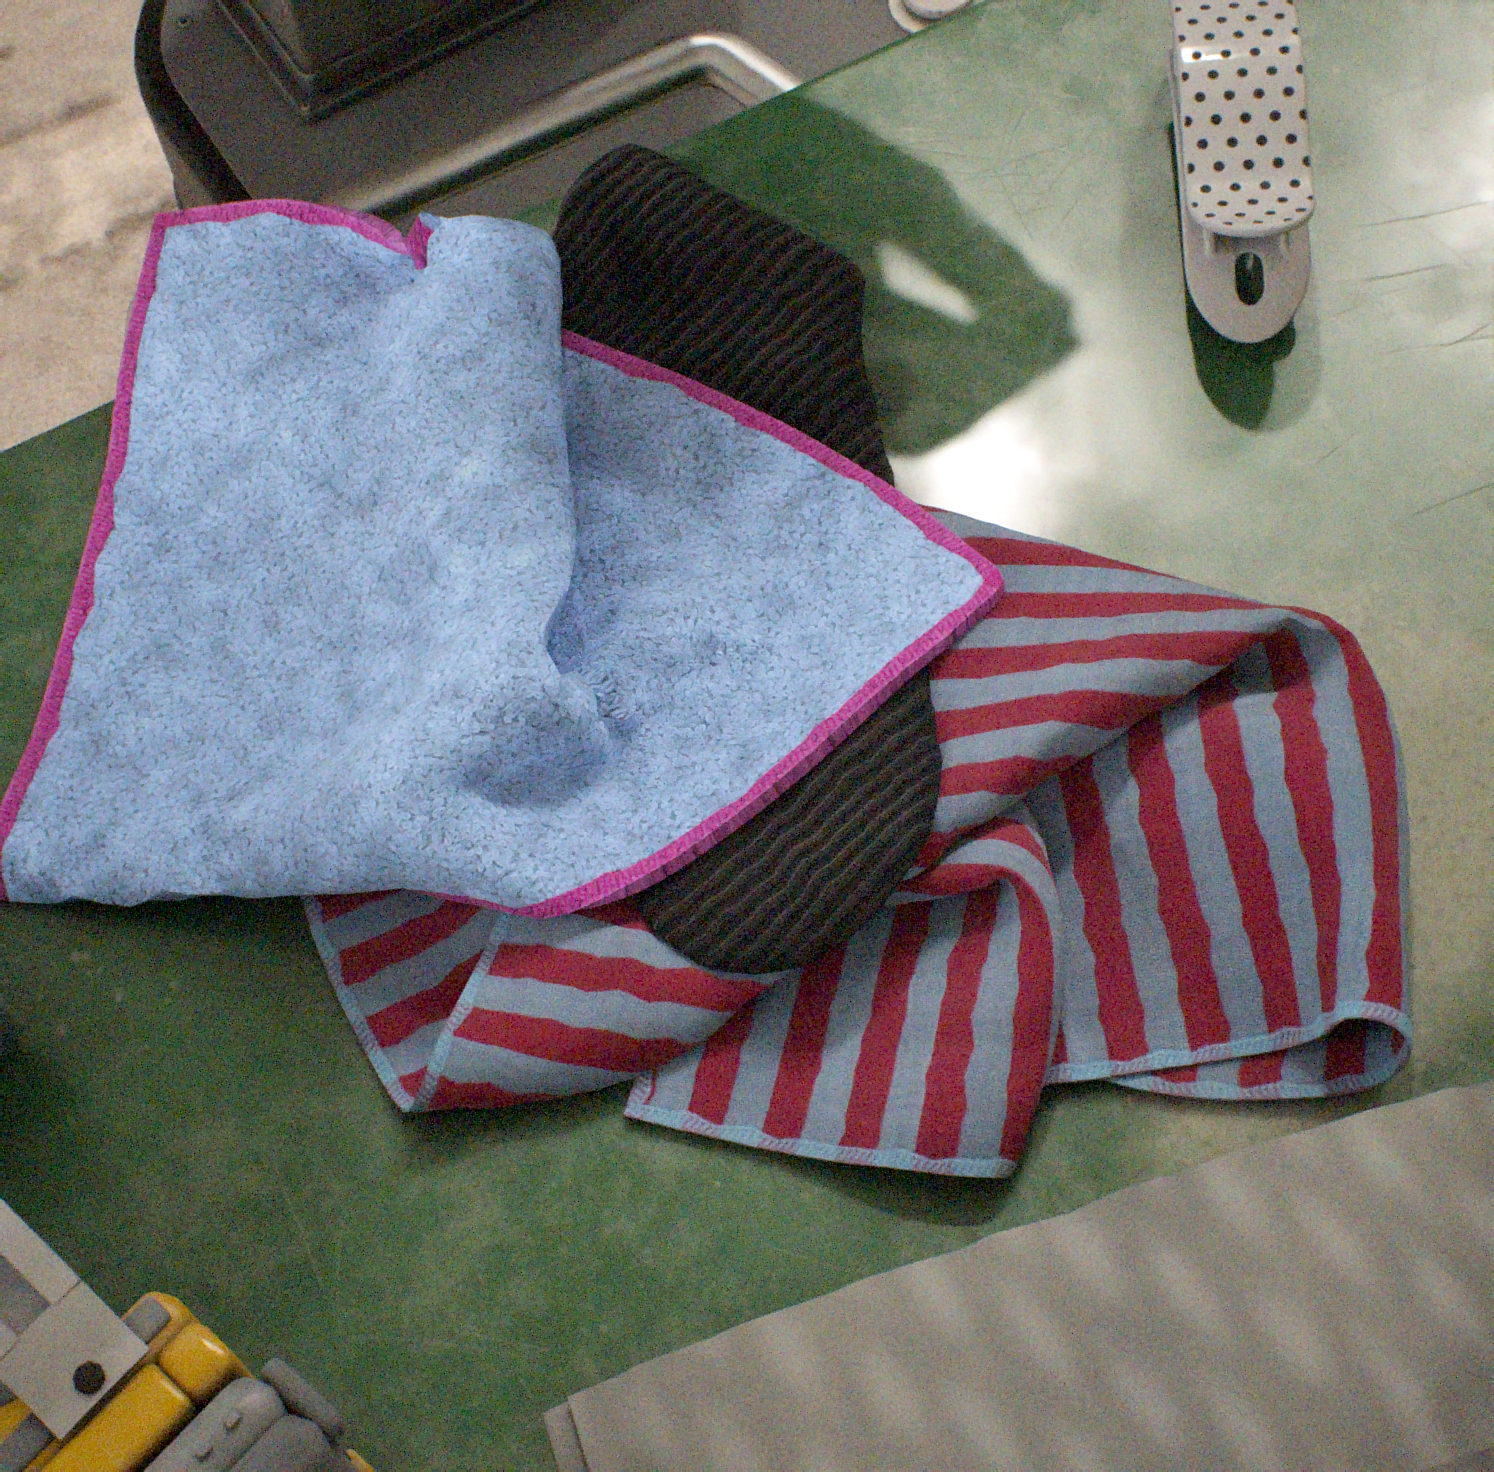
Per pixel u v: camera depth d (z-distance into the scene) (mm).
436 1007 600
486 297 673
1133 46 739
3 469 700
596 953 589
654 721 621
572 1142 581
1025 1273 521
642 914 596
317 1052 599
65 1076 603
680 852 596
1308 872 569
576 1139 582
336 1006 605
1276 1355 510
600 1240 569
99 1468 475
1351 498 650
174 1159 589
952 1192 566
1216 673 608
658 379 675
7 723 656
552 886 590
